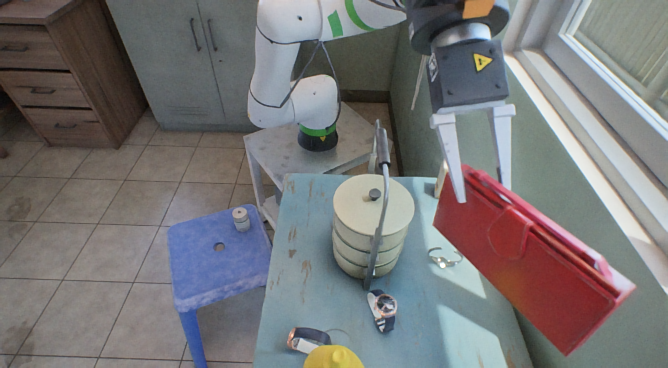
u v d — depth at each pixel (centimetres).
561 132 58.6
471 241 37.1
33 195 177.9
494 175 79.9
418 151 152.1
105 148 204.7
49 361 123.6
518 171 69.6
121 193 180.2
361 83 234.5
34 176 187.3
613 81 57.1
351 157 125.0
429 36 36.4
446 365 58.6
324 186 87.3
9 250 154.9
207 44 174.5
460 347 60.7
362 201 60.9
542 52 74.9
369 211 59.3
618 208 46.8
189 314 101.0
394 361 58.9
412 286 68.7
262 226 116.2
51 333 130.3
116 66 199.8
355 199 61.2
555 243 28.6
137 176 189.1
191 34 170.4
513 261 32.6
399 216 59.3
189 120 208.2
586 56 63.4
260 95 95.9
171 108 202.2
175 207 174.4
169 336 130.5
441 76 34.4
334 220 64.9
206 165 196.4
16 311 135.8
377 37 211.6
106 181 185.9
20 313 135.3
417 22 35.1
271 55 78.8
